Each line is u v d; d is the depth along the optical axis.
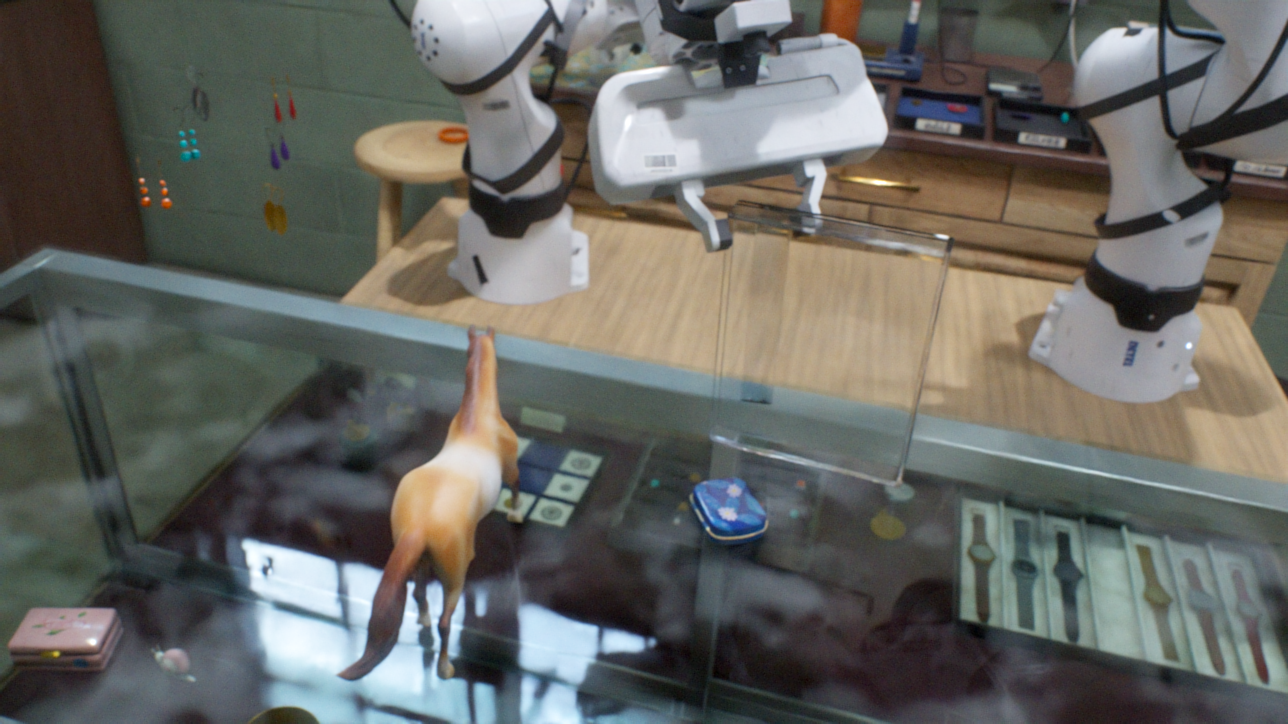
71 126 2.730
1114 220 1.128
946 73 2.032
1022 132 1.689
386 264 1.382
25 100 2.572
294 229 2.920
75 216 2.801
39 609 0.919
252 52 2.671
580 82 1.881
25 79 2.561
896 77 1.970
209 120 2.814
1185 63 1.023
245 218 2.948
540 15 1.146
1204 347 1.289
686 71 0.679
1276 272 2.240
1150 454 1.093
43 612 0.916
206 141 2.852
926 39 2.200
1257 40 0.952
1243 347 1.293
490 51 1.114
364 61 2.595
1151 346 1.151
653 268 1.406
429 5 1.096
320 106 2.696
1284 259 2.222
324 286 2.993
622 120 0.665
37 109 2.613
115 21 2.740
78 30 2.694
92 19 2.733
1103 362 1.174
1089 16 2.092
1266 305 2.281
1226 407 1.176
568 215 1.340
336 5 2.540
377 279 1.346
